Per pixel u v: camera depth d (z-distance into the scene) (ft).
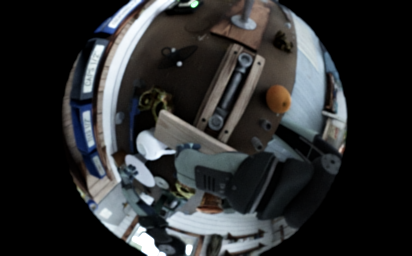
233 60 0.542
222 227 2.781
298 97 2.800
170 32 0.659
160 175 1.161
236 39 0.560
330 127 1.535
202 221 3.056
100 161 0.446
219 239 1.764
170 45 0.710
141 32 0.646
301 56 2.000
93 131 0.346
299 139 1.171
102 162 0.469
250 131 0.808
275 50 0.547
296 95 2.810
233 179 0.211
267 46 0.557
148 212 0.320
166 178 1.154
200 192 1.122
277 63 0.590
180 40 0.683
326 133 1.884
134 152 1.103
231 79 0.626
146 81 0.846
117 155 1.012
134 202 0.325
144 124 0.978
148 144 0.720
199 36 0.649
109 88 0.760
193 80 0.779
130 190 0.369
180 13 0.534
